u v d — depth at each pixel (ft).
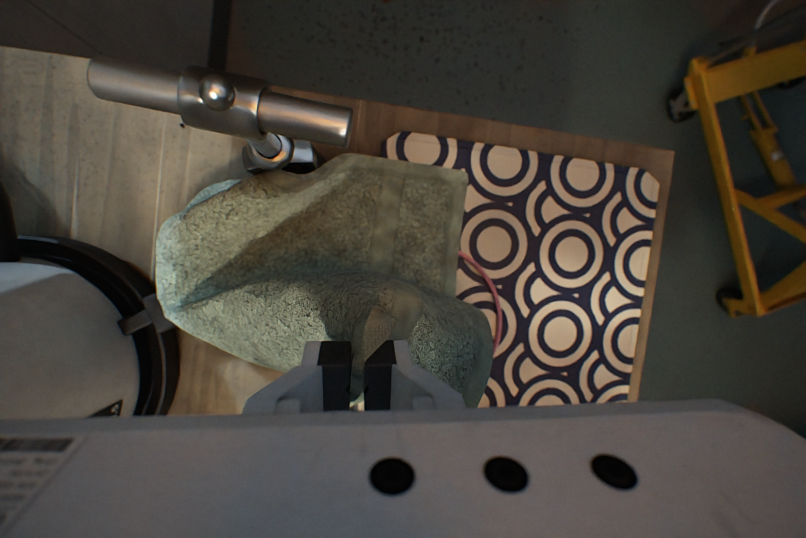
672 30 4.139
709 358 4.434
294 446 0.259
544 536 0.212
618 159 1.084
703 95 3.743
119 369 0.823
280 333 0.620
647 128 4.181
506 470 0.248
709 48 4.194
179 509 0.214
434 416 0.295
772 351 4.512
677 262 4.316
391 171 0.997
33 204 0.942
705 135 3.859
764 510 0.233
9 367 0.612
